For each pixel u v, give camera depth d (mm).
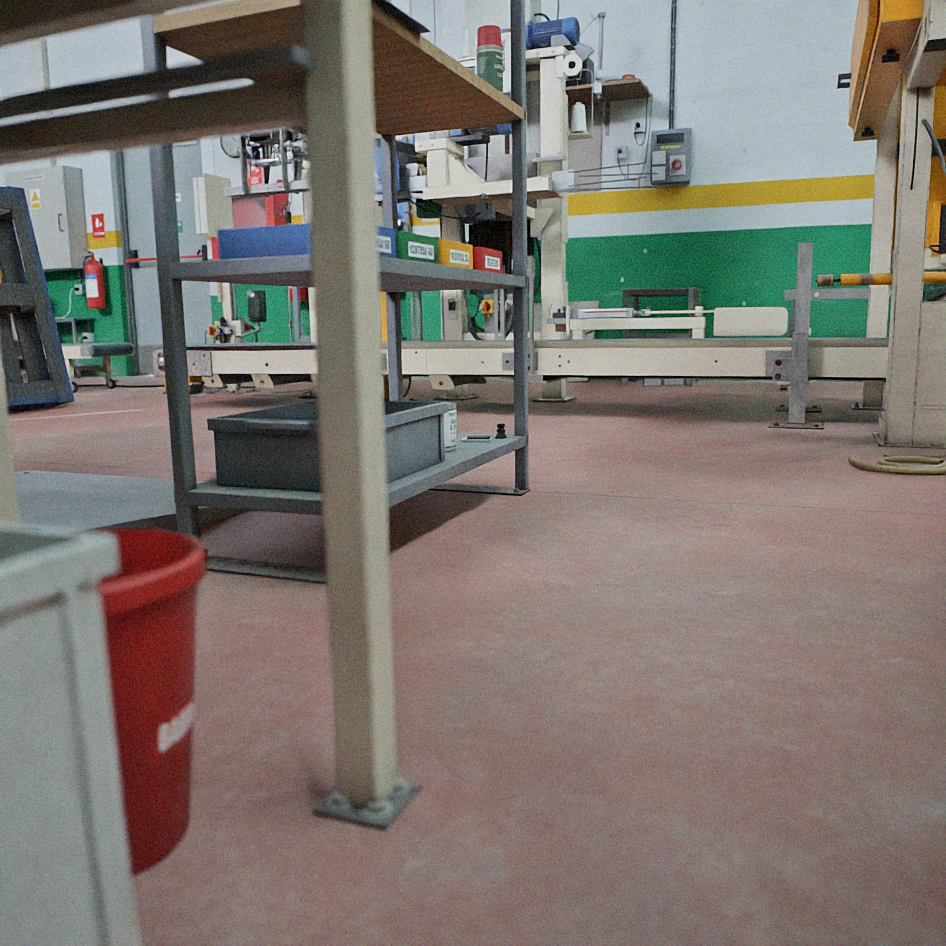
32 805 432
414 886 627
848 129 5222
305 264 1281
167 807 654
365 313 653
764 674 991
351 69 615
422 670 1024
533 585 1348
